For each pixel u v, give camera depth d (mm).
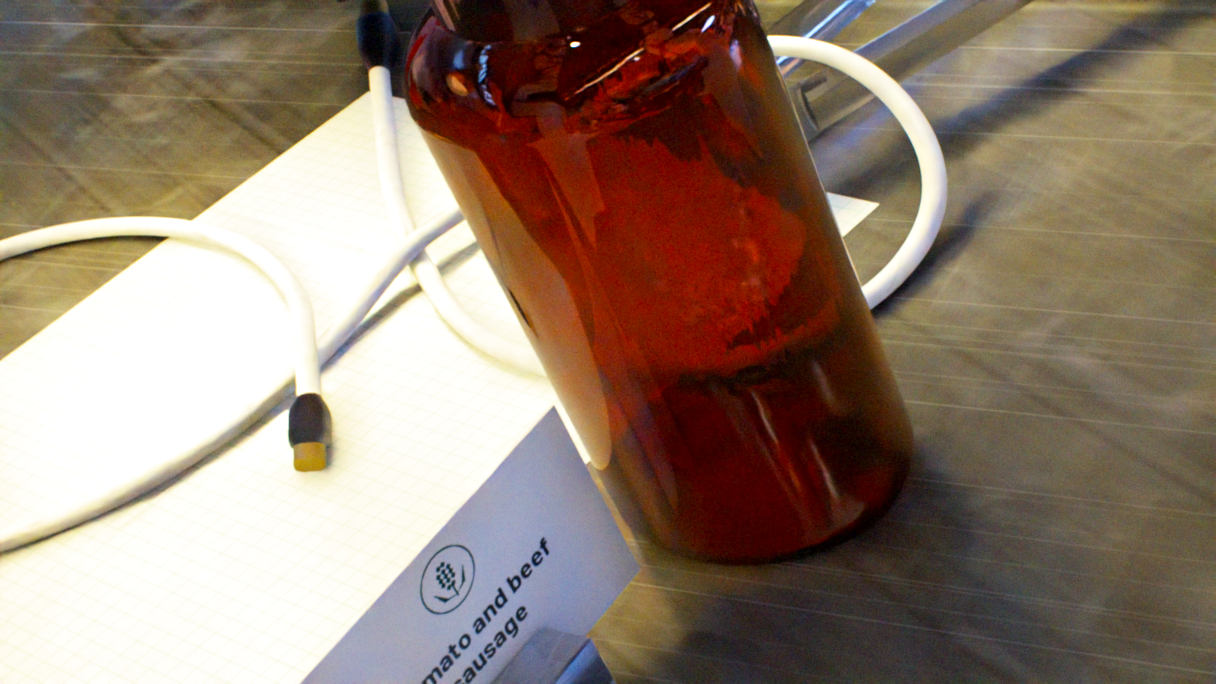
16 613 550
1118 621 458
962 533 489
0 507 585
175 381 608
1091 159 579
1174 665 446
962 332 540
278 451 573
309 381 577
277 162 682
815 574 491
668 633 489
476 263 614
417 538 533
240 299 630
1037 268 551
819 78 593
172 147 706
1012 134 597
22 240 676
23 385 625
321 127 691
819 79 593
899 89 583
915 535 492
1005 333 536
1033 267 552
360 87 704
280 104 709
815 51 591
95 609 544
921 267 563
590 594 479
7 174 720
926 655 465
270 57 735
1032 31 632
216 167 690
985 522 490
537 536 461
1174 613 456
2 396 624
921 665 463
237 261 646
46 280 665
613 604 500
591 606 480
